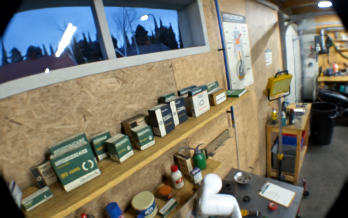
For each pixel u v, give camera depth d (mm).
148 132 606
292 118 1916
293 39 3445
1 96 419
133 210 740
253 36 1726
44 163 470
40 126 509
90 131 630
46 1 579
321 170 2135
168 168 933
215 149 1233
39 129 507
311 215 1551
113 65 679
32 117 491
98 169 490
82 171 459
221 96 955
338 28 3275
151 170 848
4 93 425
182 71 975
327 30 3714
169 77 905
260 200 1082
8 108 439
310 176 2108
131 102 750
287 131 1929
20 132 466
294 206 953
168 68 897
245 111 1636
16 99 455
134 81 756
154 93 839
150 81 818
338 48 3576
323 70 3931
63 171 424
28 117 483
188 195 770
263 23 1966
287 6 2928
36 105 499
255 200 1093
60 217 356
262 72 1953
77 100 592
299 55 4170
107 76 668
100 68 642
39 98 504
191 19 1125
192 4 1077
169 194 756
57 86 542
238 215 492
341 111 2983
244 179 1302
